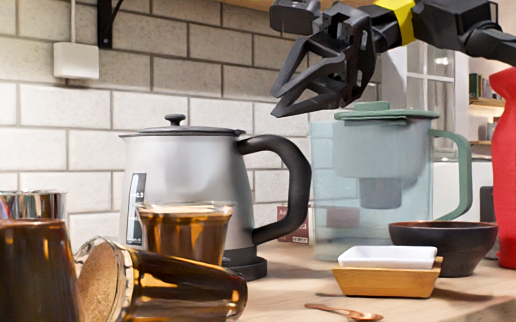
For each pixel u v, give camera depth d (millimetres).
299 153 918
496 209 1009
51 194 778
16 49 1090
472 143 5215
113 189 1212
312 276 937
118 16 1217
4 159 1076
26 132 1101
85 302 627
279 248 1253
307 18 849
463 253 901
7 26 1080
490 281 890
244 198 916
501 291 820
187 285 607
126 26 1228
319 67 757
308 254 1167
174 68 1300
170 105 1293
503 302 760
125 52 1229
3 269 506
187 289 605
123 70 1224
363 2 1380
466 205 1024
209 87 1358
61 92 1142
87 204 1175
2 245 508
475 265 929
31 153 1107
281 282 890
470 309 719
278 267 1021
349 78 823
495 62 5858
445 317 683
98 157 1189
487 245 911
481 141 5215
